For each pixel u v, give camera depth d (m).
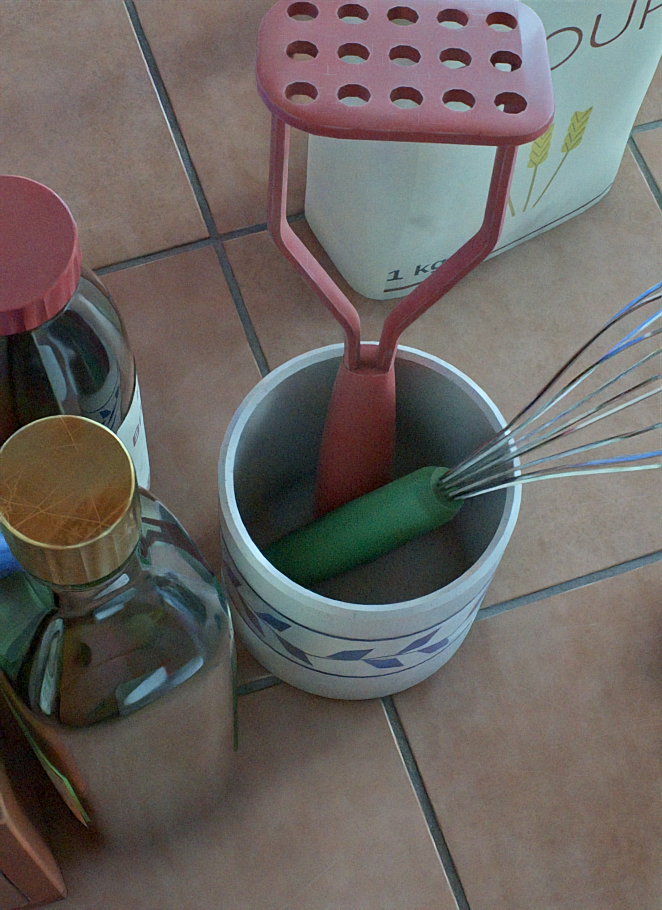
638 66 0.647
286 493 0.688
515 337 0.729
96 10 0.791
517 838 0.643
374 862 0.637
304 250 0.539
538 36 0.479
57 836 0.636
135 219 0.745
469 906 0.632
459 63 0.580
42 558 0.378
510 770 0.654
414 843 0.641
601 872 0.639
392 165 0.635
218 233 0.745
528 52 0.474
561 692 0.667
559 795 0.650
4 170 0.753
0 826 0.471
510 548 0.690
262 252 0.741
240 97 0.773
